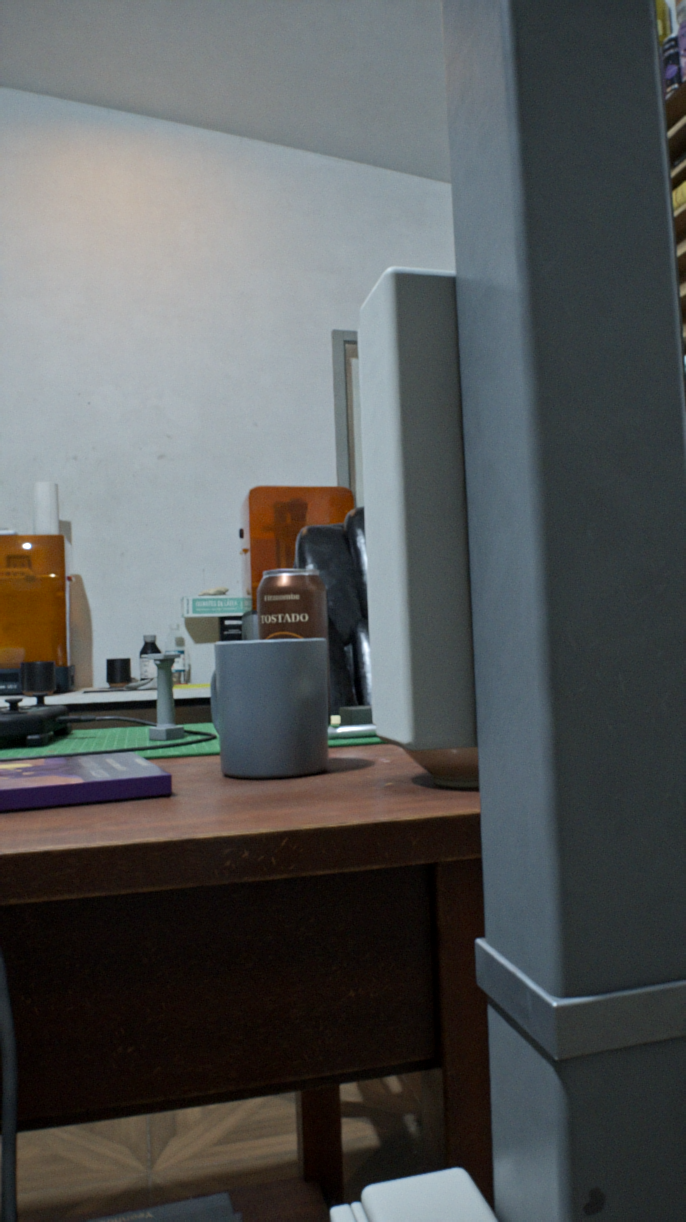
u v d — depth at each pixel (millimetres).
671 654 185
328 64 2713
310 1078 477
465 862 475
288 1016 458
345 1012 466
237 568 3047
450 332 220
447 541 216
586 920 176
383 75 2745
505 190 188
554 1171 176
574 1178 173
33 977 428
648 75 192
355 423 3184
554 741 177
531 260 182
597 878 178
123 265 3007
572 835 177
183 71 2798
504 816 198
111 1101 433
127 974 439
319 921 465
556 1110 175
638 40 192
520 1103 192
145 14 2547
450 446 218
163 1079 440
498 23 188
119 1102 434
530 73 185
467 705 215
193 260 3070
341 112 2953
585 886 177
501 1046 202
